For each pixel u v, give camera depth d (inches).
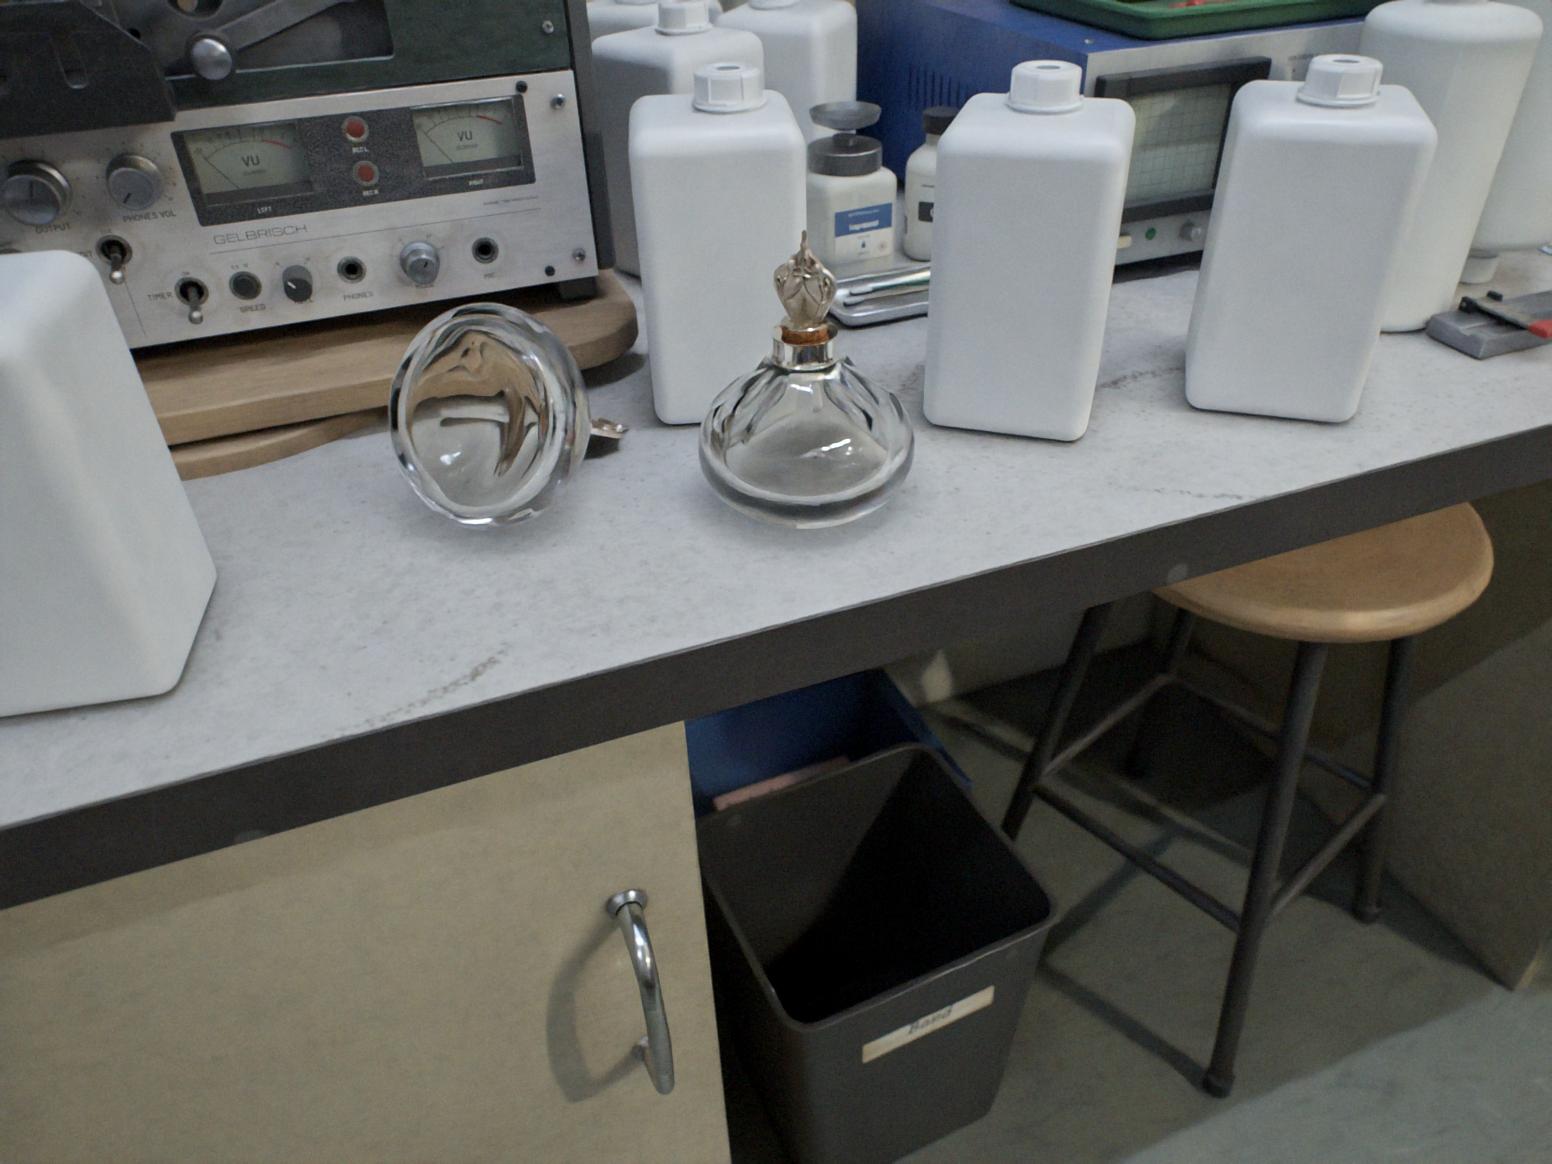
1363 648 50.93
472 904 20.74
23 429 14.37
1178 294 29.52
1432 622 33.95
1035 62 21.23
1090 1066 45.27
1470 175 24.93
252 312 23.60
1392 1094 44.02
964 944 43.36
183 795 15.98
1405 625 33.68
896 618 19.32
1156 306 28.90
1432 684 47.72
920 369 26.19
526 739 17.75
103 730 16.75
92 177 21.26
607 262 26.01
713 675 18.48
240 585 19.72
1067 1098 44.20
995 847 39.37
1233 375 23.32
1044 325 21.66
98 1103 19.99
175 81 20.97
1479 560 35.57
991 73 30.26
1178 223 29.86
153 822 16.04
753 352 23.14
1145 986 48.17
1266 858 39.05
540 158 24.05
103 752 16.36
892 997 33.97
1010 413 22.93
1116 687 63.84
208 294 23.08
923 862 45.12
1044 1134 43.06
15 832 15.31
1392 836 51.93
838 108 29.62
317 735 16.55
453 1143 24.51
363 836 18.92
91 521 15.35
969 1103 42.01
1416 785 49.86
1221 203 22.27
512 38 22.66
